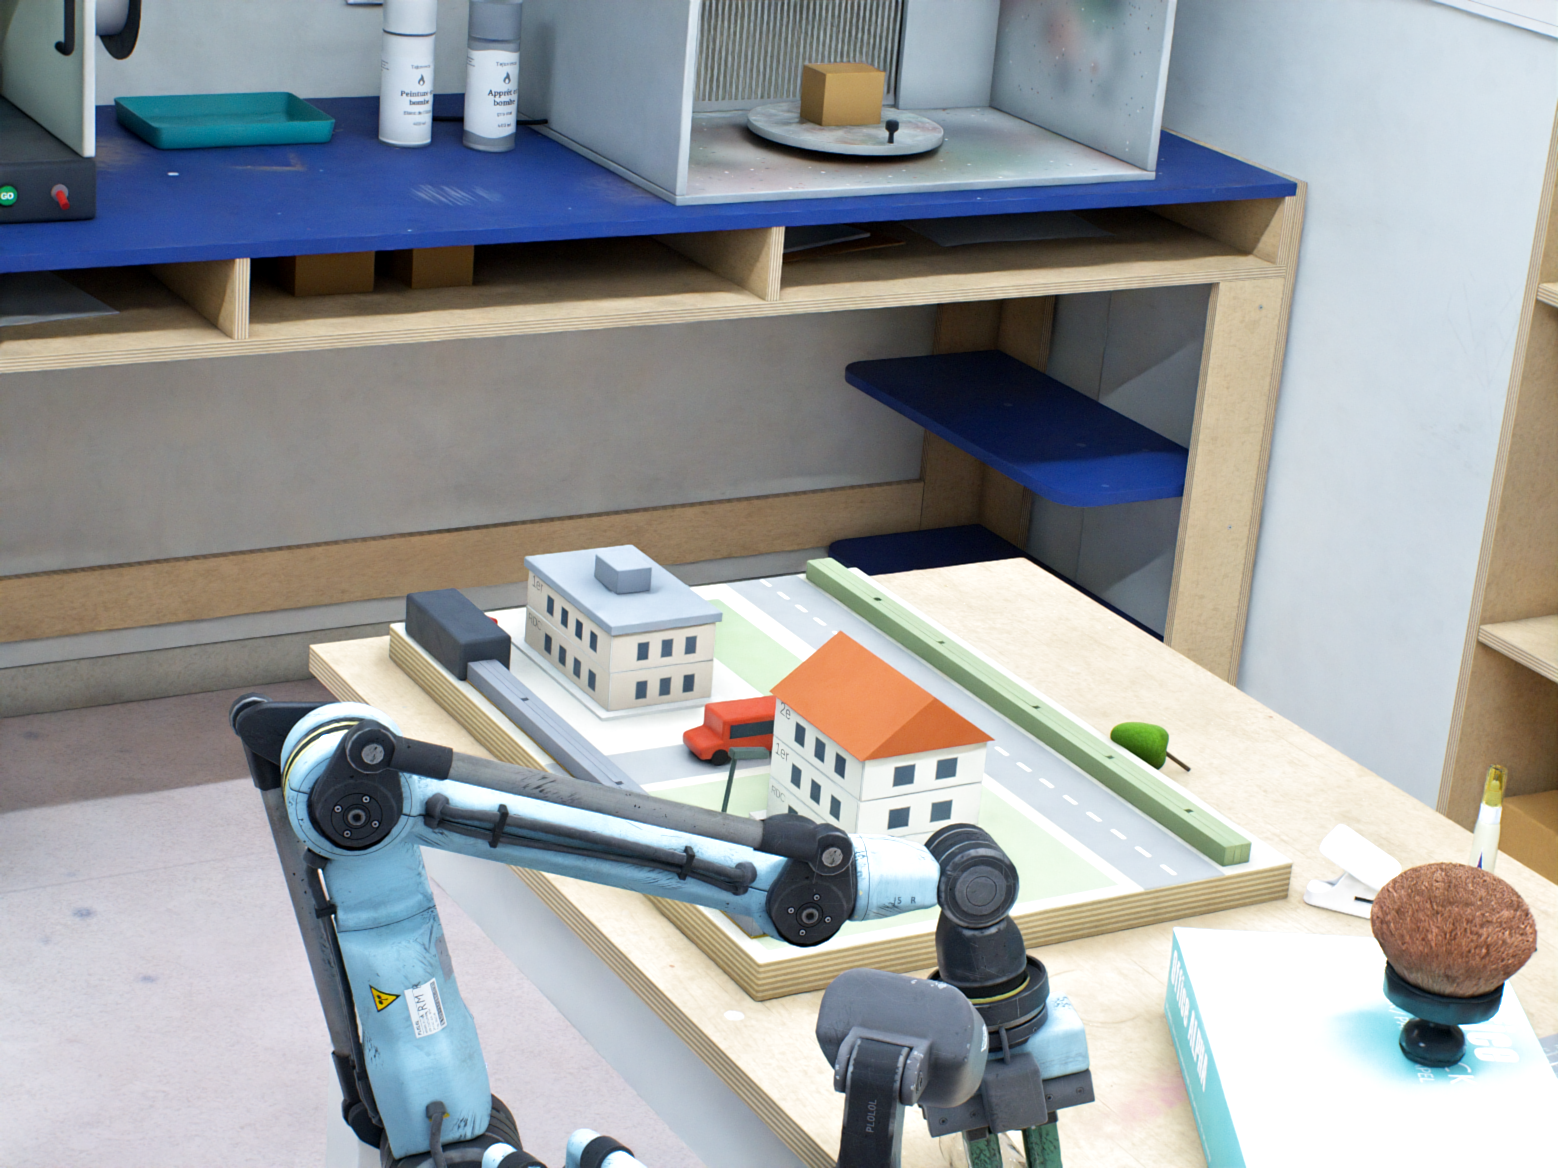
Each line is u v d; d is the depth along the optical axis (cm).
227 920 381.7
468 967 375.5
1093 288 412.7
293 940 378.3
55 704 434.6
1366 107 415.6
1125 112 419.6
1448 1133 184.2
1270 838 236.1
